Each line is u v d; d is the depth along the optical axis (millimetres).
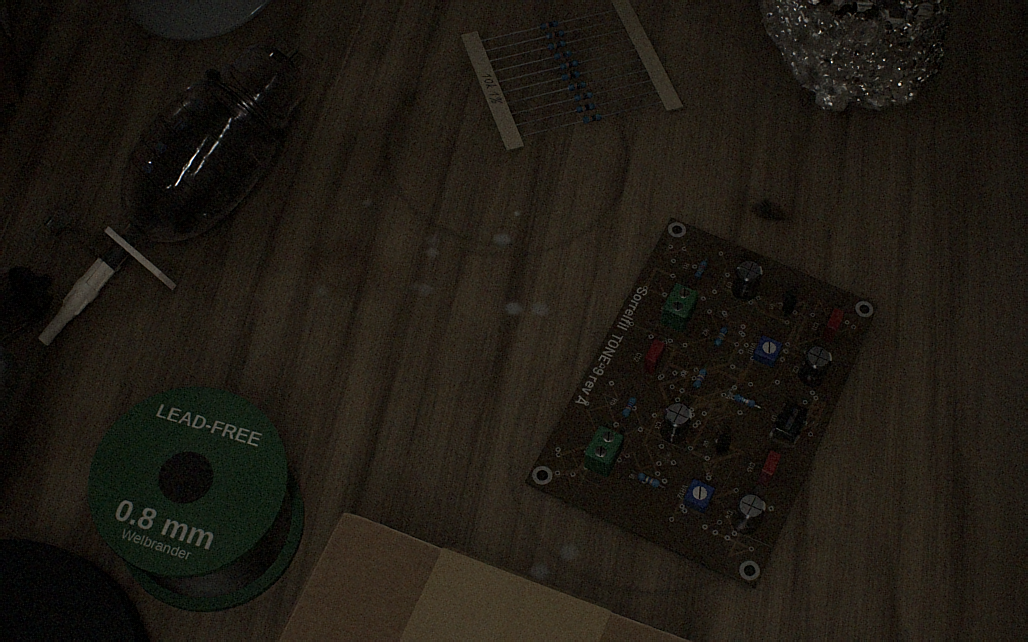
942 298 396
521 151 424
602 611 292
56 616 323
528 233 407
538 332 389
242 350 385
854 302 390
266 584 344
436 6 458
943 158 424
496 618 291
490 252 404
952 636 339
